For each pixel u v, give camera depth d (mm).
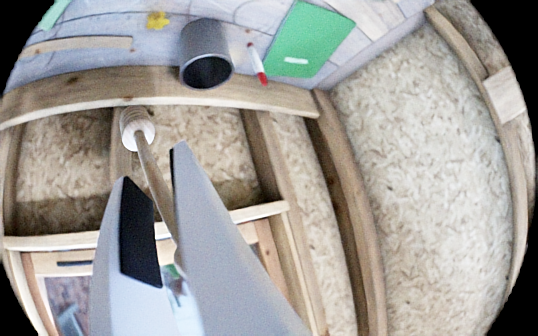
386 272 456
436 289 314
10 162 117
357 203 474
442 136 317
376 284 429
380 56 407
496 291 130
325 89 560
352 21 282
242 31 297
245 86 416
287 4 248
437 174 340
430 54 285
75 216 229
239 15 257
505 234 155
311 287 365
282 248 392
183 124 402
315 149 602
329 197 575
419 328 323
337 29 307
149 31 225
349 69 470
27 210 156
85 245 180
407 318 369
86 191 254
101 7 126
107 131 303
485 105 194
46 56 120
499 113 135
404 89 378
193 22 237
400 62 365
